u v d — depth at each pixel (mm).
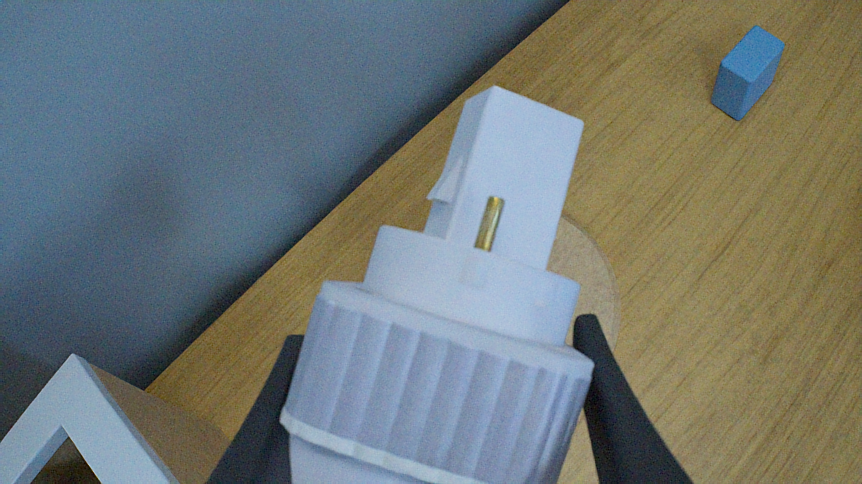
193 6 273
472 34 441
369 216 402
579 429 326
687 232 364
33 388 329
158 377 376
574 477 315
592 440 84
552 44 440
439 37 417
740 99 373
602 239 371
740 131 387
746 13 429
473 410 74
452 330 74
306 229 442
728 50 416
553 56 435
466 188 85
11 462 220
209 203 359
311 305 381
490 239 80
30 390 328
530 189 88
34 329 308
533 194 88
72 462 257
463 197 85
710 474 303
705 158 383
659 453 68
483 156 86
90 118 267
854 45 403
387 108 425
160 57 276
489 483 73
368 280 87
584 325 94
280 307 384
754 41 368
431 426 74
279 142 371
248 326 382
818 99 388
